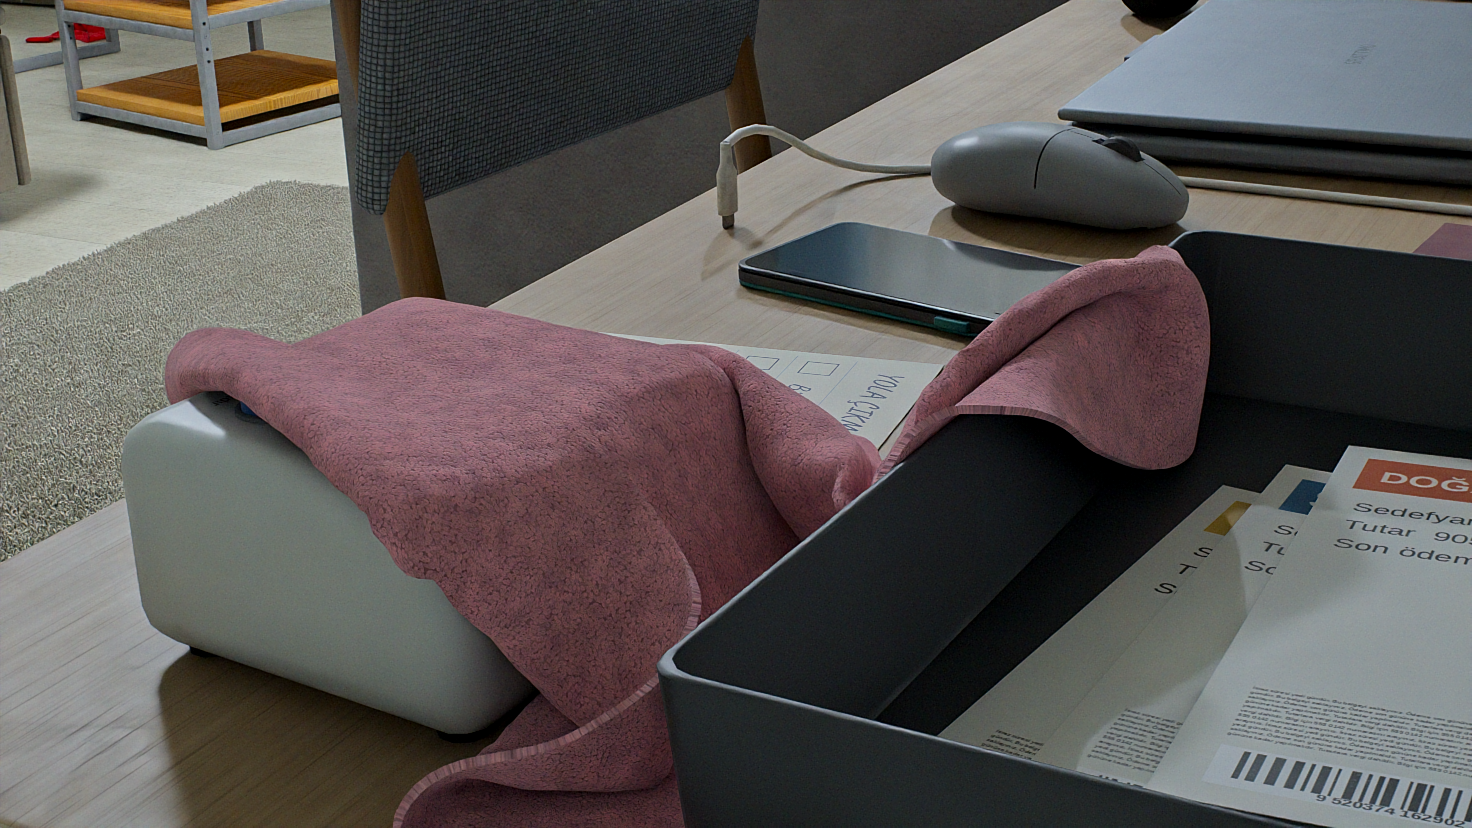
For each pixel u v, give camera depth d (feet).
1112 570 1.835
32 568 1.931
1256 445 2.088
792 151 3.278
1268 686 1.607
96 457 8.515
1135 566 1.828
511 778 1.464
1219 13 3.810
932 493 1.678
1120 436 1.907
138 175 12.964
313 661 1.627
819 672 1.531
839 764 1.283
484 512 1.506
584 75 4.320
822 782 1.297
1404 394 2.131
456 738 1.609
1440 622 1.691
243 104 13.774
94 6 13.889
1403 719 1.549
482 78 4.029
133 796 1.554
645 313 2.562
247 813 1.527
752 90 4.853
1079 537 1.900
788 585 1.479
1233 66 3.395
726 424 1.747
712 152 5.560
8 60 11.828
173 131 13.727
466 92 4.001
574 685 1.528
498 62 4.055
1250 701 1.587
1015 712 1.599
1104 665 1.664
